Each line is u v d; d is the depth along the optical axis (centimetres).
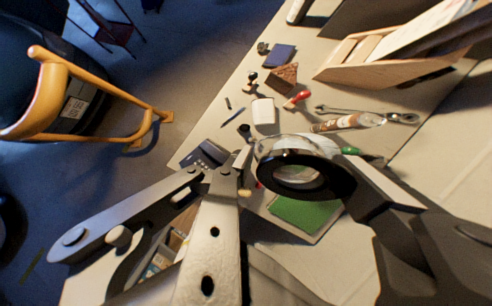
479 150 21.2
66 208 176.6
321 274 28.1
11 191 210.8
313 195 5.3
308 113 35.4
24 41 95.7
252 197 37.0
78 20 208.6
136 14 177.6
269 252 38.3
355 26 31.0
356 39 29.9
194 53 148.9
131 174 155.1
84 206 168.9
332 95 34.4
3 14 98.8
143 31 171.5
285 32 39.0
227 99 40.3
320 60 35.9
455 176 21.5
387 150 30.6
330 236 31.2
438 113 28.8
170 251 82.3
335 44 35.3
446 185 21.7
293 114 36.3
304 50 37.2
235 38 138.0
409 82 29.0
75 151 182.5
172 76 153.5
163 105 152.9
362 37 29.1
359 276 23.4
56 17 159.3
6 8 124.3
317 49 36.3
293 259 35.1
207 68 143.0
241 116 39.9
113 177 161.4
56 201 182.7
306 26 37.6
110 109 173.3
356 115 22.8
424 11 24.7
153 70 161.4
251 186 37.3
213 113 42.3
